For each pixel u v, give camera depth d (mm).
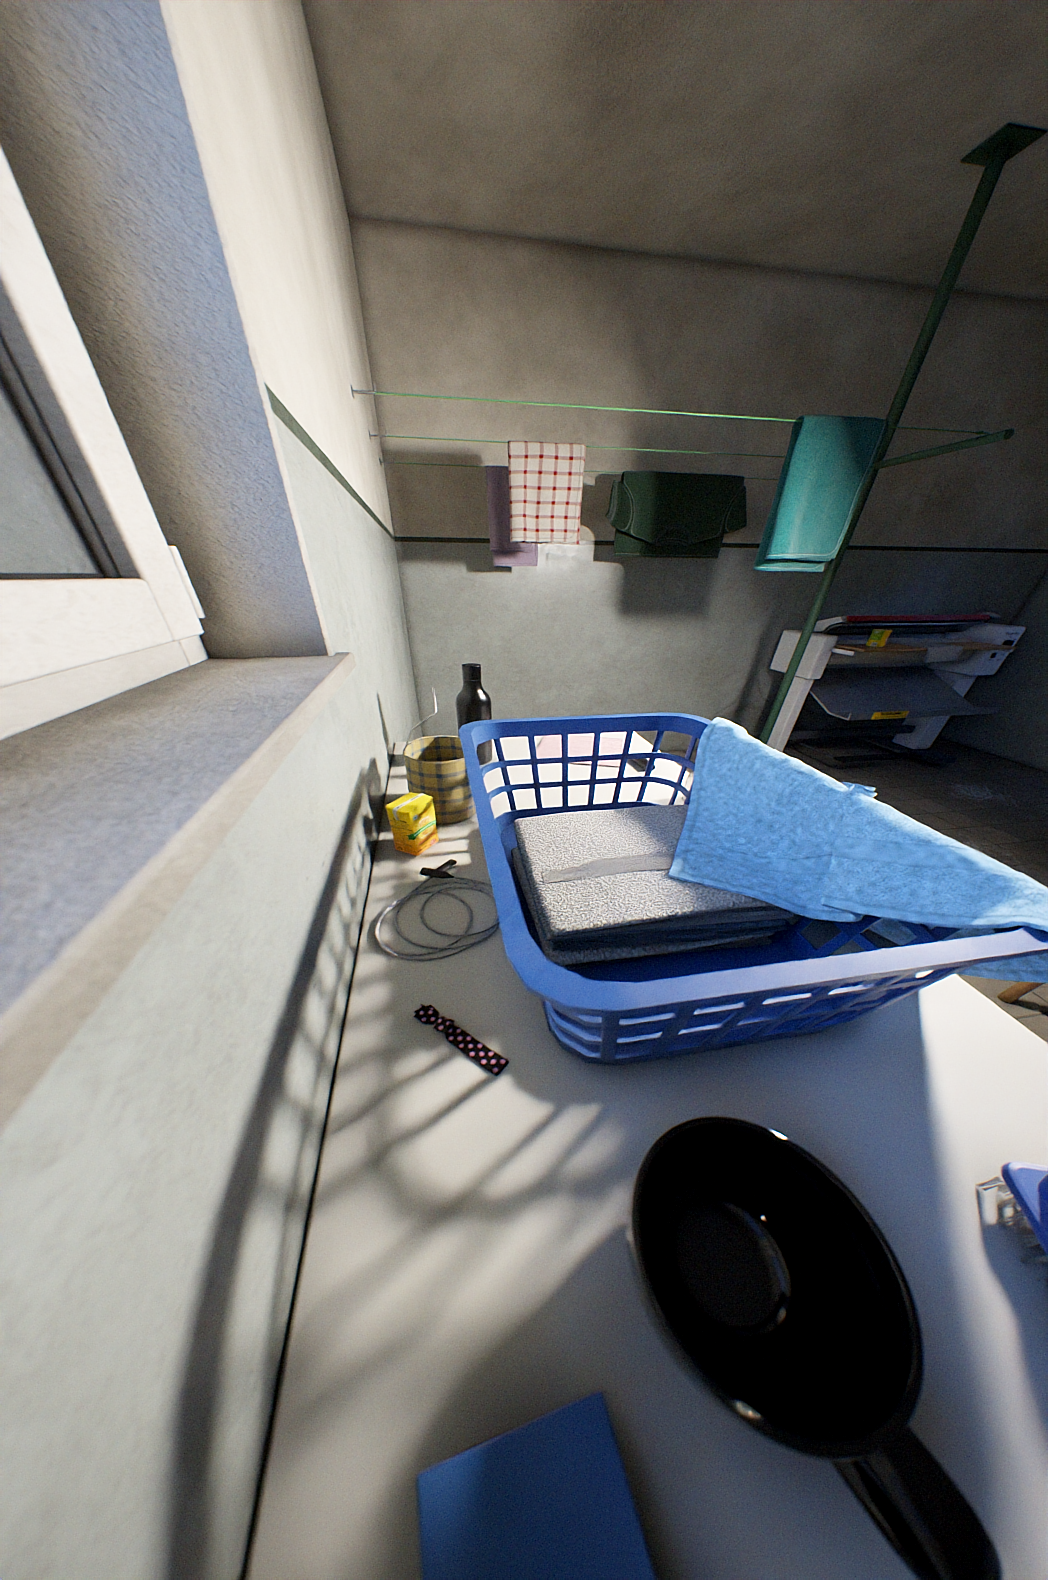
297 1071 300
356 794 588
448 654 2363
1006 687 2870
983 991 1269
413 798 636
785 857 488
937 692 2555
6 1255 111
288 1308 252
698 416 1910
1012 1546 191
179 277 346
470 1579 170
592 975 458
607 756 713
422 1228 282
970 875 331
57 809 186
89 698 331
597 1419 202
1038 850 1930
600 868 485
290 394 475
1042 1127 337
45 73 287
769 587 2418
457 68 1017
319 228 804
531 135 1171
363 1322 247
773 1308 247
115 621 334
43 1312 118
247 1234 219
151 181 318
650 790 861
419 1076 368
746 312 1734
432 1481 188
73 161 308
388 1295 256
